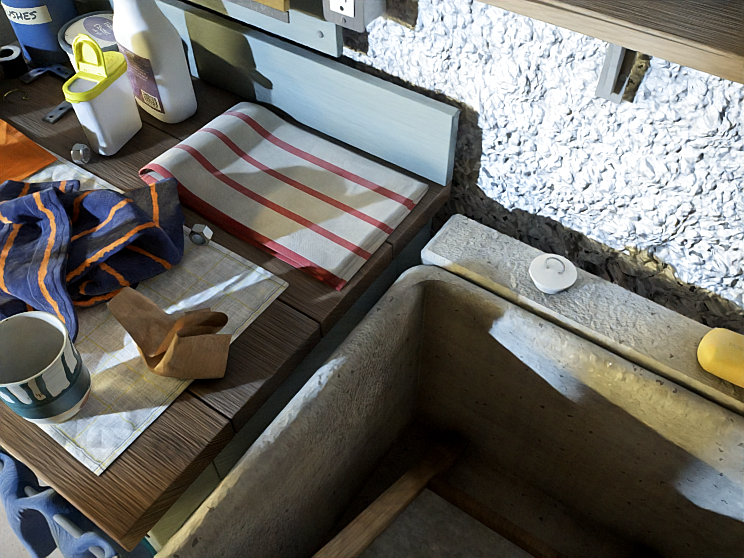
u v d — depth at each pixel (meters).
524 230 0.886
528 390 0.790
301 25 0.835
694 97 0.641
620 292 0.751
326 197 0.845
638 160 0.725
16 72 1.025
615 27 0.478
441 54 0.782
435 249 0.795
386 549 0.706
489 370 0.811
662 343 0.706
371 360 0.729
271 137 0.922
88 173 0.885
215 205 0.836
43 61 1.053
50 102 0.991
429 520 0.775
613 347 0.709
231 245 0.801
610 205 0.782
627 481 0.793
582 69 0.694
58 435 0.640
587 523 0.904
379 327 0.725
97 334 0.716
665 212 0.743
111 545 0.734
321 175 0.873
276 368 0.689
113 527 0.584
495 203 0.883
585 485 0.853
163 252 0.746
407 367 0.860
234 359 0.696
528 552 0.778
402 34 0.800
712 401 0.672
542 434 0.835
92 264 0.720
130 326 0.673
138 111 0.975
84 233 0.749
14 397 0.578
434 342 0.843
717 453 0.669
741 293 0.755
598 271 0.864
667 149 0.696
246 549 0.664
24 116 0.969
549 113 0.750
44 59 1.050
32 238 0.749
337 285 0.758
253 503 0.627
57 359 0.576
